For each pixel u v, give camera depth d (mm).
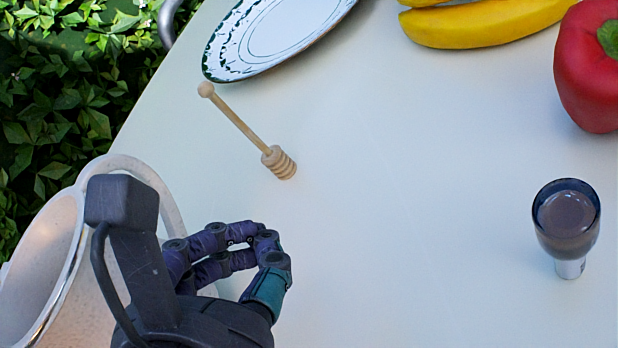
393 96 337
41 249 259
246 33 560
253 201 359
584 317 172
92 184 94
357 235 280
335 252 281
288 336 263
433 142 288
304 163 350
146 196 102
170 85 631
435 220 253
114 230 96
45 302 254
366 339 233
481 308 207
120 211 92
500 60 295
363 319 242
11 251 915
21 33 1019
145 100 660
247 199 365
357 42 411
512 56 290
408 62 351
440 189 264
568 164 221
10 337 206
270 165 339
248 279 310
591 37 181
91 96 1156
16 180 1003
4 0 968
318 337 251
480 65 303
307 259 291
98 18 1213
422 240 250
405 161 293
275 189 352
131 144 588
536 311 189
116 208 92
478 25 286
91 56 1207
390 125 321
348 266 269
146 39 1333
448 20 304
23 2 1014
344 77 388
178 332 112
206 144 459
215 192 397
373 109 341
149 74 1388
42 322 173
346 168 320
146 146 551
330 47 433
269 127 409
